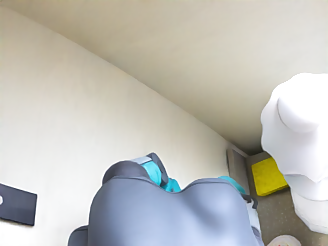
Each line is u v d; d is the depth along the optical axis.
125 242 0.087
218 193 0.104
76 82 0.233
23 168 0.169
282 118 0.117
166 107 0.335
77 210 0.193
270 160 0.401
